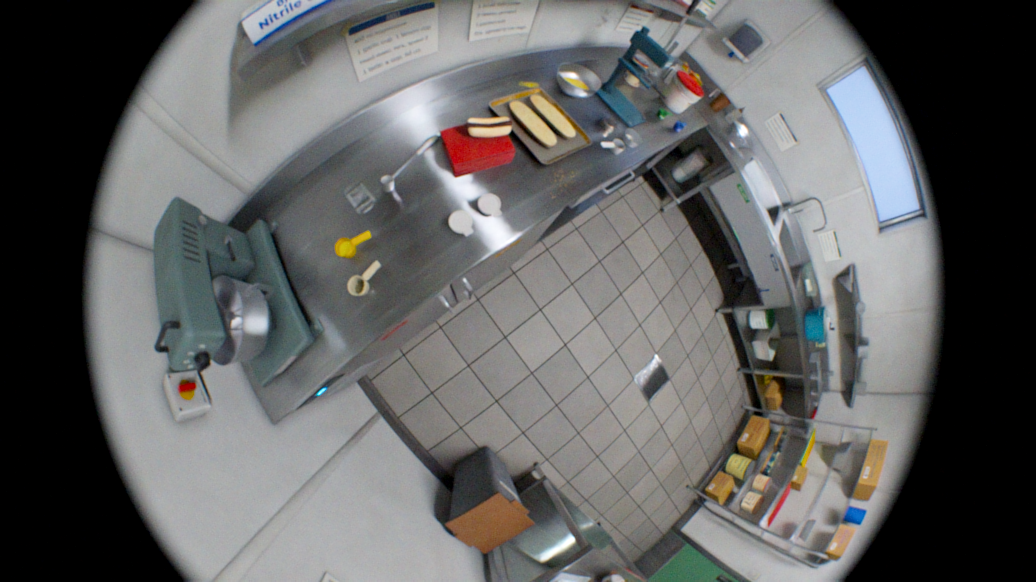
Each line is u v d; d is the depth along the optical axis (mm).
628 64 690
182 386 196
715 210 1904
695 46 1019
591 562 645
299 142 505
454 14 434
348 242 607
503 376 1559
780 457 1308
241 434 359
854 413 693
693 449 1809
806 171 888
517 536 1206
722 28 706
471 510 871
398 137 692
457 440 1451
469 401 1499
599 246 1799
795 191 1075
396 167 681
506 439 1512
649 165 1689
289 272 579
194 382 241
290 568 192
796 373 1283
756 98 926
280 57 233
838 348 1051
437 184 700
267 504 290
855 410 697
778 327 1808
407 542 640
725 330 2025
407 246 664
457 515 884
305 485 467
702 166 1478
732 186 1226
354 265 628
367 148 667
